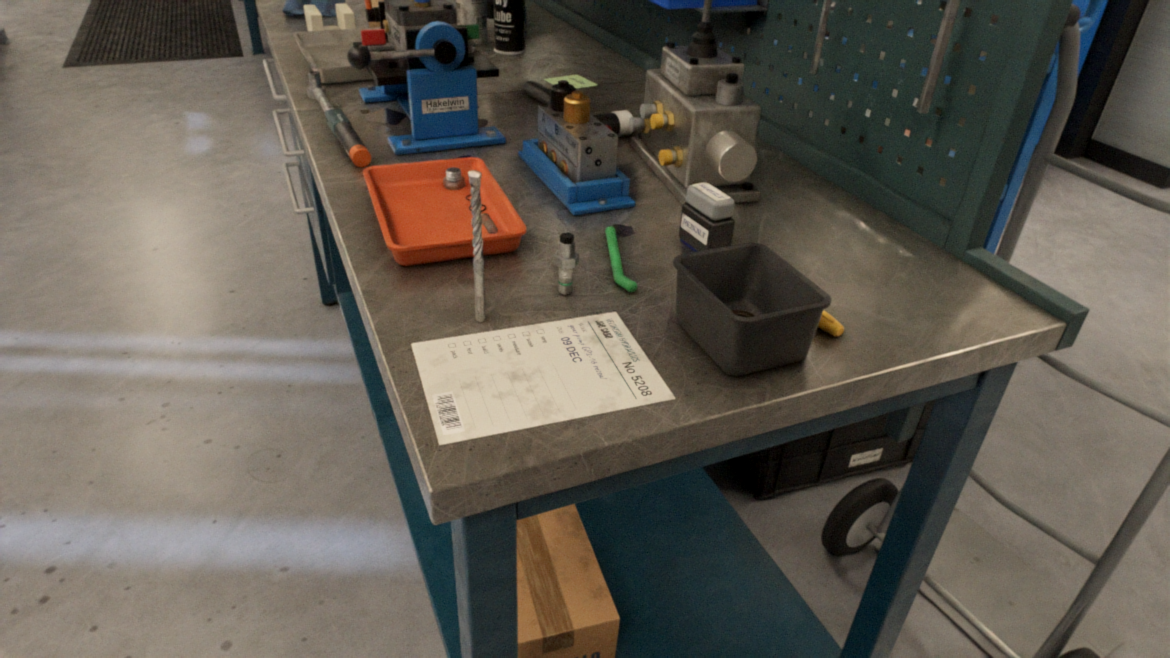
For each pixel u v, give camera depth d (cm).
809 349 76.1
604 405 67.5
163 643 145.0
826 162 112.7
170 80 426.6
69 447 186.9
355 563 162.1
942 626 155.3
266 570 159.7
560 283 81.8
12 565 158.1
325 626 149.5
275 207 300.6
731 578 139.7
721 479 187.2
